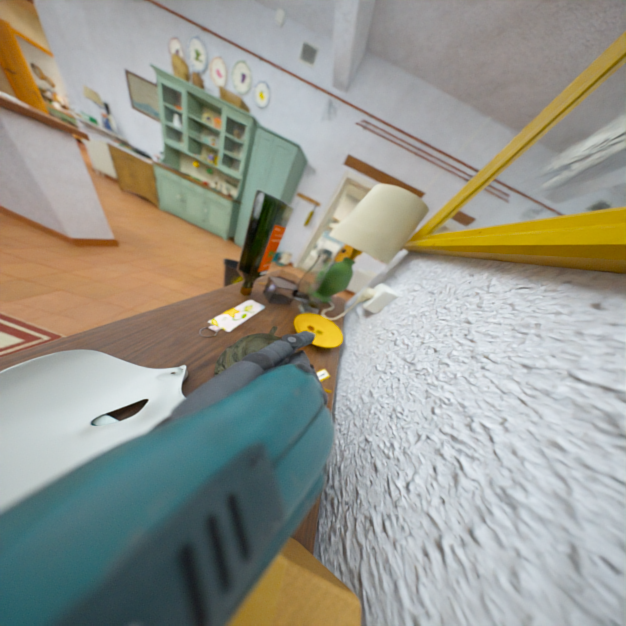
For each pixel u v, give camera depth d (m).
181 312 0.292
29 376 0.129
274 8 1.643
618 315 0.096
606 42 1.026
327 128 2.083
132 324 0.236
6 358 0.156
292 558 0.090
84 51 2.243
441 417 0.137
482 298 0.180
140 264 1.437
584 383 0.090
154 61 2.122
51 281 0.962
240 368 0.077
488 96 1.558
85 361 0.160
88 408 0.143
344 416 0.242
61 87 5.183
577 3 0.954
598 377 0.088
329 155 2.240
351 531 0.136
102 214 1.300
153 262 1.543
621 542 0.061
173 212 3.015
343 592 0.084
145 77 2.243
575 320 0.109
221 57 1.949
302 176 2.471
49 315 0.808
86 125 2.840
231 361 0.170
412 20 1.320
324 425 0.073
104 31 2.073
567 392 0.093
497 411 0.111
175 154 2.668
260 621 0.070
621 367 0.084
